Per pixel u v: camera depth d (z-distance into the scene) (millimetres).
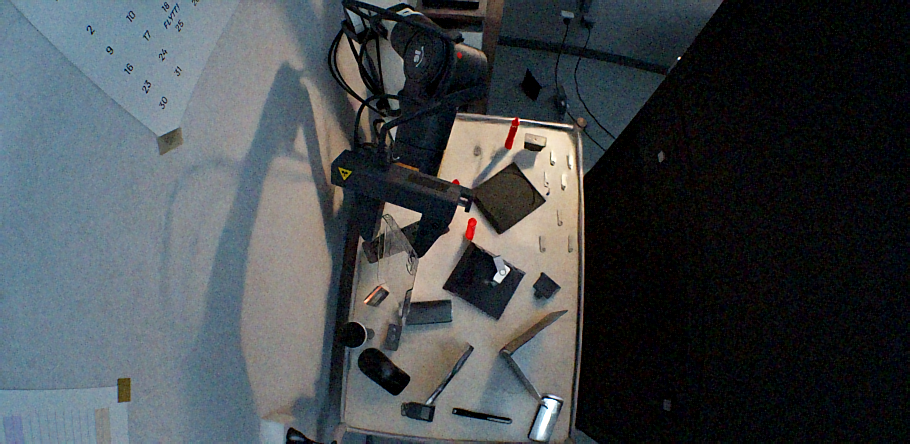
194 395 342
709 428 509
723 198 581
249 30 396
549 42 1890
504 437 716
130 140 238
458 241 831
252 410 483
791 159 398
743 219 519
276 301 583
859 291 255
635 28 1666
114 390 213
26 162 126
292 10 497
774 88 421
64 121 158
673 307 726
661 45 1739
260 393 514
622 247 1041
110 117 208
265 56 454
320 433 801
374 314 784
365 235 434
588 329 1241
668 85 779
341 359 994
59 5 115
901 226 193
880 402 178
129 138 236
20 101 109
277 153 546
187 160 329
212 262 394
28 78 111
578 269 819
